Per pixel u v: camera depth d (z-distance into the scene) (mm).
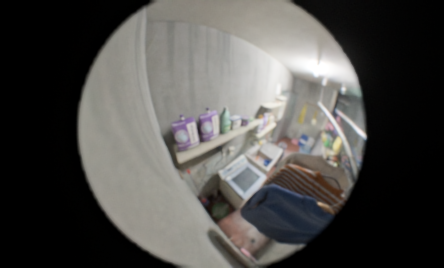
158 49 341
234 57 689
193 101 657
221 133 822
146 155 145
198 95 661
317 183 179
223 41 552
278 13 185
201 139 711
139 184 73
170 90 515
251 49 752
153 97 462
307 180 215
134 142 108
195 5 187
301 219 149
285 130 3237
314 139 2446
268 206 262
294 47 516
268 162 1669
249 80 939
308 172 219
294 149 2763
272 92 1440
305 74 1441
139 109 181
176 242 51
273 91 1454
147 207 60
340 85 811
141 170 97
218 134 794
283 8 133
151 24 217
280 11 164
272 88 1384
